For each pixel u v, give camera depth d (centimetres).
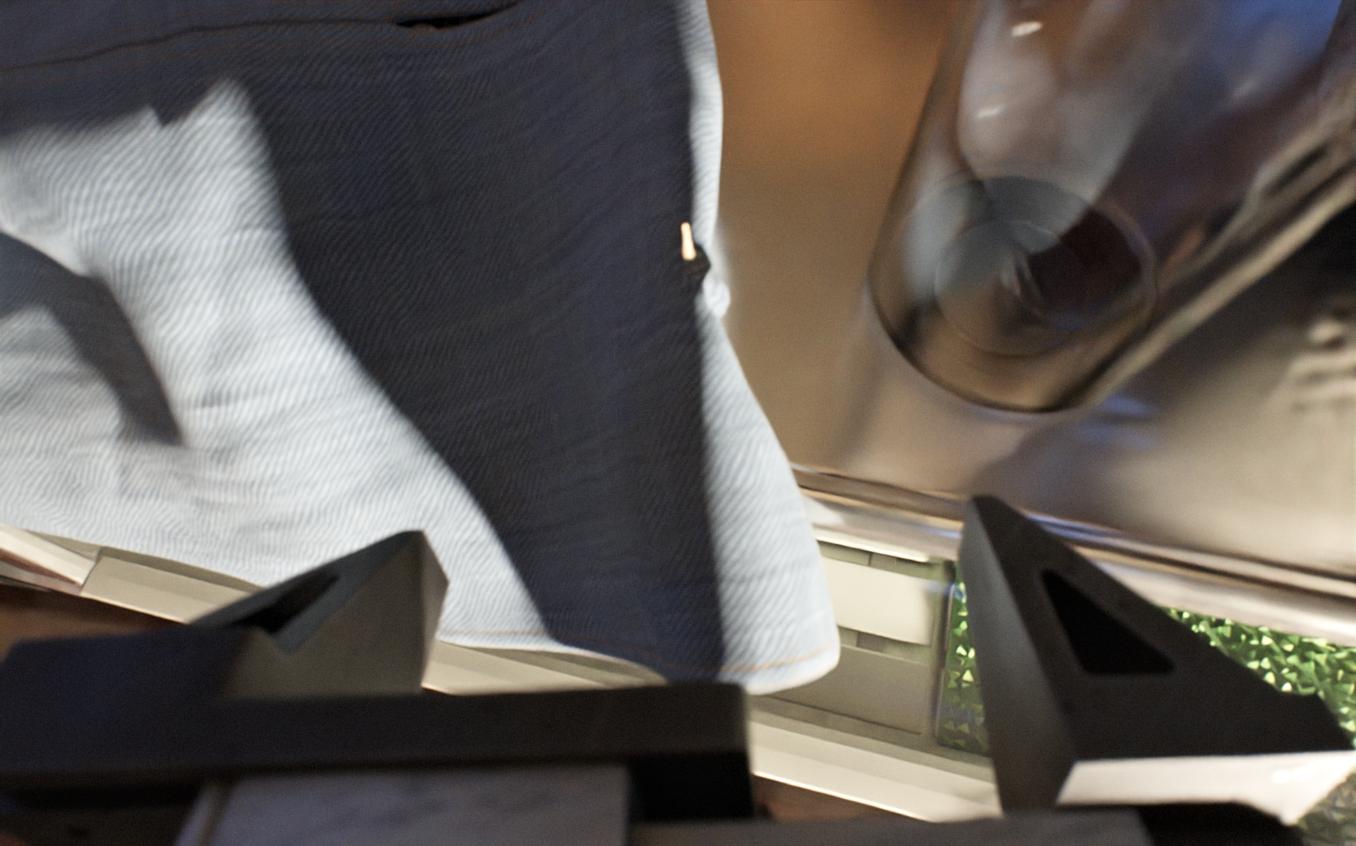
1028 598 10.8
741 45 24.5
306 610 10.4
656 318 15.6
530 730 7.4
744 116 23.5
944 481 19.0
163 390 19.4
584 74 19.0
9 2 26.9
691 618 16.0
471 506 20.8
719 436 15.1
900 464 19.3
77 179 17.2
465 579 22.0
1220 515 18.3
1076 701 9.5
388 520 21.1
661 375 15.6
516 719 7.5
